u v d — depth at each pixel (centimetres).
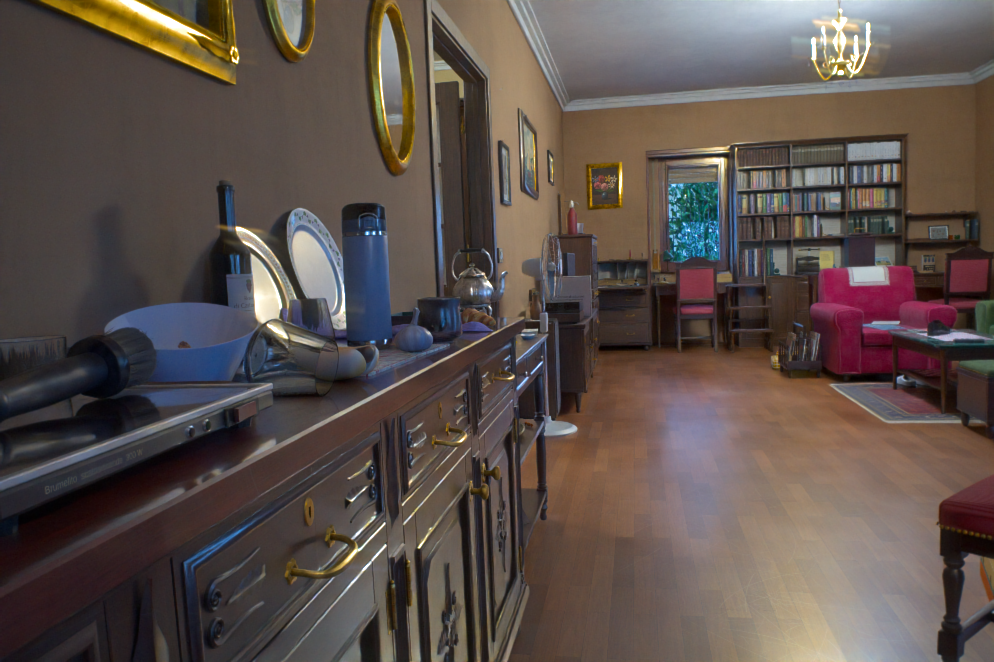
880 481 338.0
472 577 147.7
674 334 871.2
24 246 101.0
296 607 73.3
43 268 104.3
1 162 97.4
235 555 62.5
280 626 69.9
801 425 455.9
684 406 530.3
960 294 757.3
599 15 582.5
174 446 58.0
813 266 840.0
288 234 174.9
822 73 795.5
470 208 438.3
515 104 539.7
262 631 65.7
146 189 127.5
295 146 185.1
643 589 238.6
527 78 606.2
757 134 862.6
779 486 338.1
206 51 140.5
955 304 760.0
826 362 631.2
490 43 448.4
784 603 224.0
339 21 214.7
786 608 220.7
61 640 43.1
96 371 67.4
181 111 137.9
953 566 167.1
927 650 192.7
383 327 131.9
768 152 839.9
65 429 56.2
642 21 601.0
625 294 857.1
